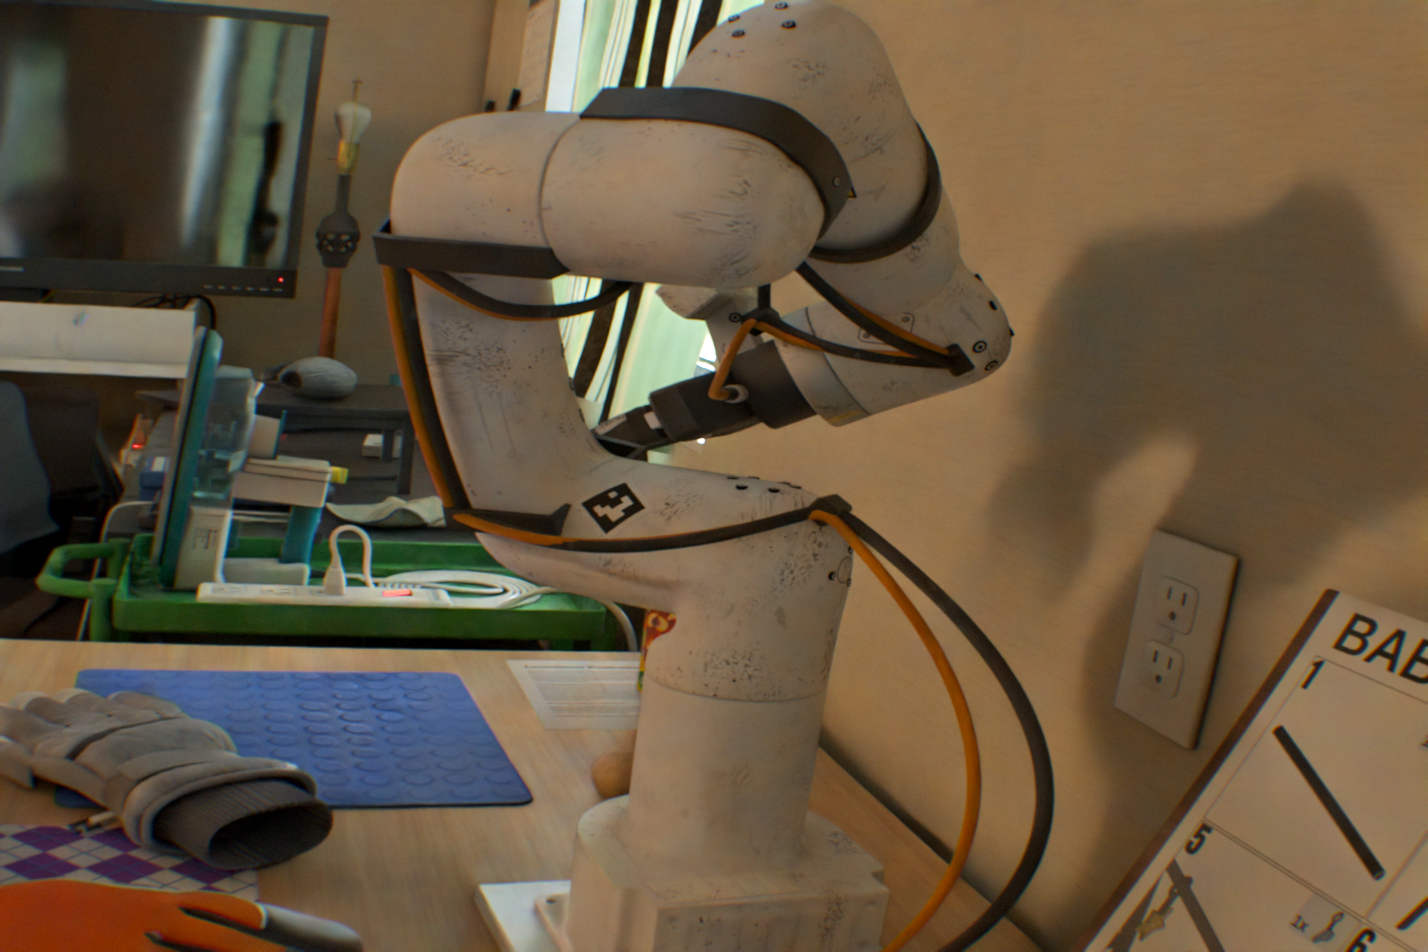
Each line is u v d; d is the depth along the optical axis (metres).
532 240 0.576
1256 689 0.661
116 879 0.745
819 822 0.740
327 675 1.145
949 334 0.754
